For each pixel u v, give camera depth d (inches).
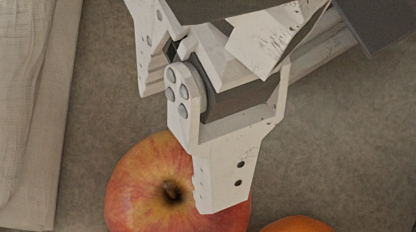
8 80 20.26
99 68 22.33
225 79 15.70
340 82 22.19
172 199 19.77
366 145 22.00
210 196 17.87
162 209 19.38
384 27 21.24
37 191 21.04
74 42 21.83
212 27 15.83
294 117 22.11
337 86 22.18
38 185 21.06
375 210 21.82
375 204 21.84
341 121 22.08
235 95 16.12
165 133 19.93
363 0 21.32
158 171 19.40
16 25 20.36
